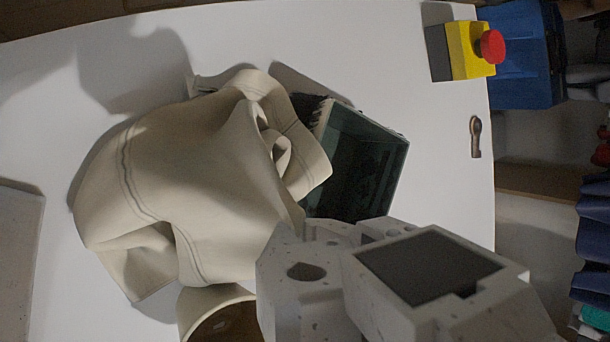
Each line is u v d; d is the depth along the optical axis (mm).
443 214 446
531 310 56
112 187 211
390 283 72
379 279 74
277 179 197
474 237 496
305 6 310
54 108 217
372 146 336
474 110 460
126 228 211
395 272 76
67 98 221
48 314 225
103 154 225
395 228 135
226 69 281
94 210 209
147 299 267
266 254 124
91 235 206
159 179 206
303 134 259
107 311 251
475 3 1242
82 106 228
